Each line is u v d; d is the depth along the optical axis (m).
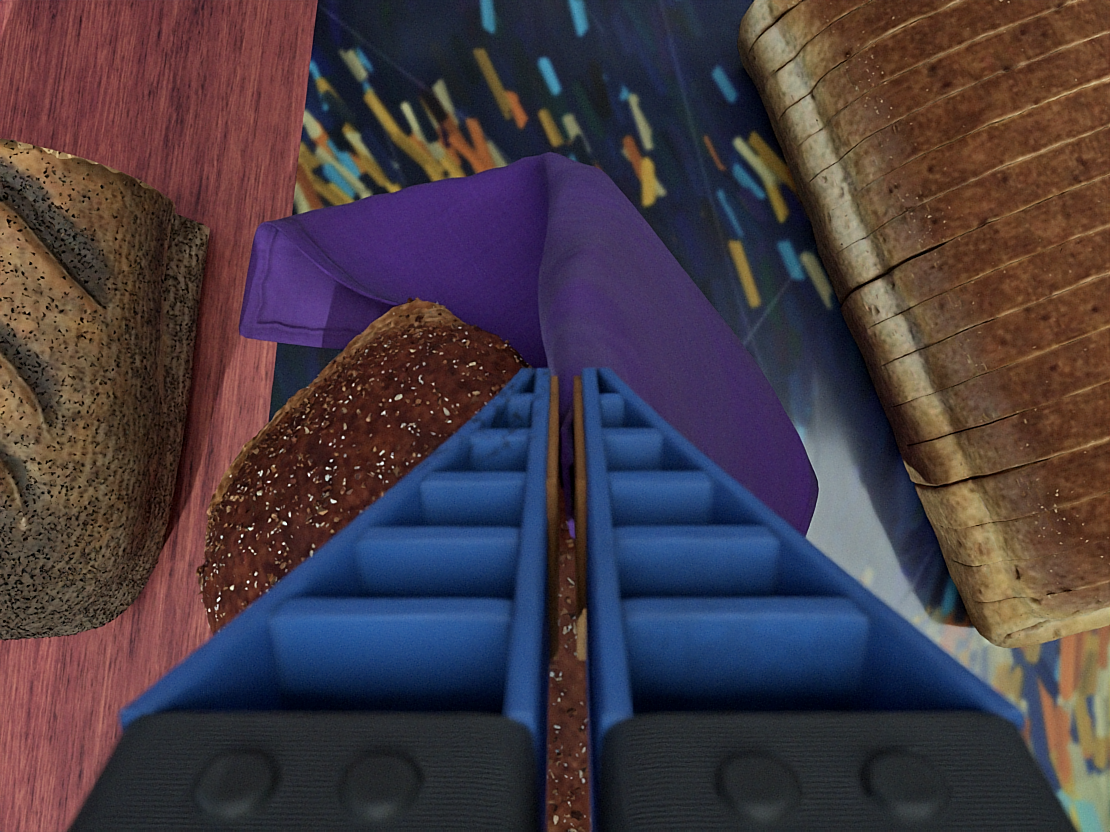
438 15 0.365
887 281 0.292
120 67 0.373
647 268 0.233
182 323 0.338
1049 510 0.266
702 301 0.295
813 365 0.344
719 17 0.359
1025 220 0.265
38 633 0.308
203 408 0.357
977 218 0.268
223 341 0.359
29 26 0.376
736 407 0.284
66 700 0.349
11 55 0.376
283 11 0.371
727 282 0.349
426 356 0.241
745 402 0.293
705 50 0.358
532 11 0.363
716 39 0.358
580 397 0.117
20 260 0.269
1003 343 0.267
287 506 0.228
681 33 0.359
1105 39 0.267
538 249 0.349
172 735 0.056
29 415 0.271
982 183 0.268
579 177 0.283
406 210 0.348
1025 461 0.266
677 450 0.099
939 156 0.272
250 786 0.052
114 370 0.287
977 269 0.268
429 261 0.350
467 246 0.351
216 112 0.368
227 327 0.360
